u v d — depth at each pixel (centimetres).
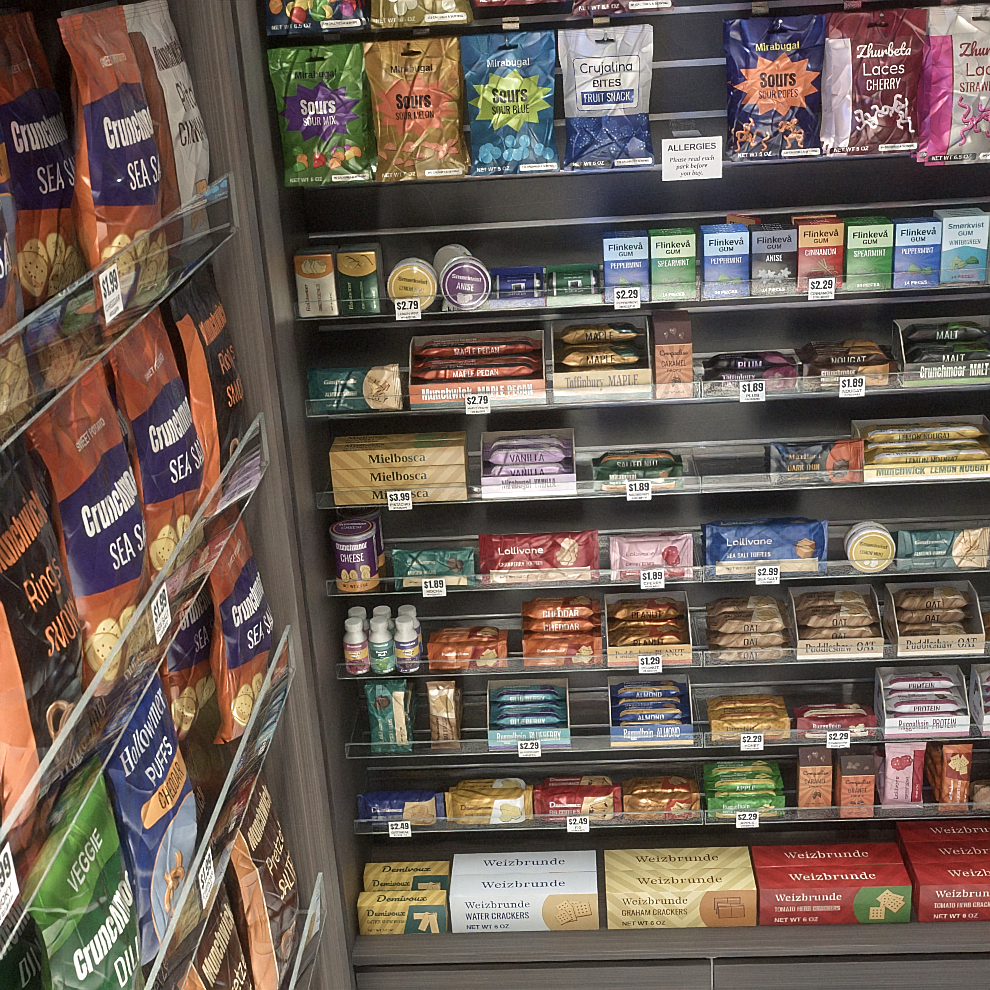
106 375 111.8
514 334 222.0
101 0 122.6
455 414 234.7
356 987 240.7
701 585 244.3
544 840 264.3
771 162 218.4
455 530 242.3
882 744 254.5
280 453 138.6
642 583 224.5
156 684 107.8
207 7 122.4
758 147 198.2
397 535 243.1
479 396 214.1
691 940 235.7
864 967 234.3
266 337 134.4
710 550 223.9
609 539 232.3
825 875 237.6
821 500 237.5
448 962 236.7
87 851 89.1
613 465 221.1
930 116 196.4
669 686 238.4
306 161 201.0
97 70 97.2
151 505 108.3
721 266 205.9
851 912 236.3
